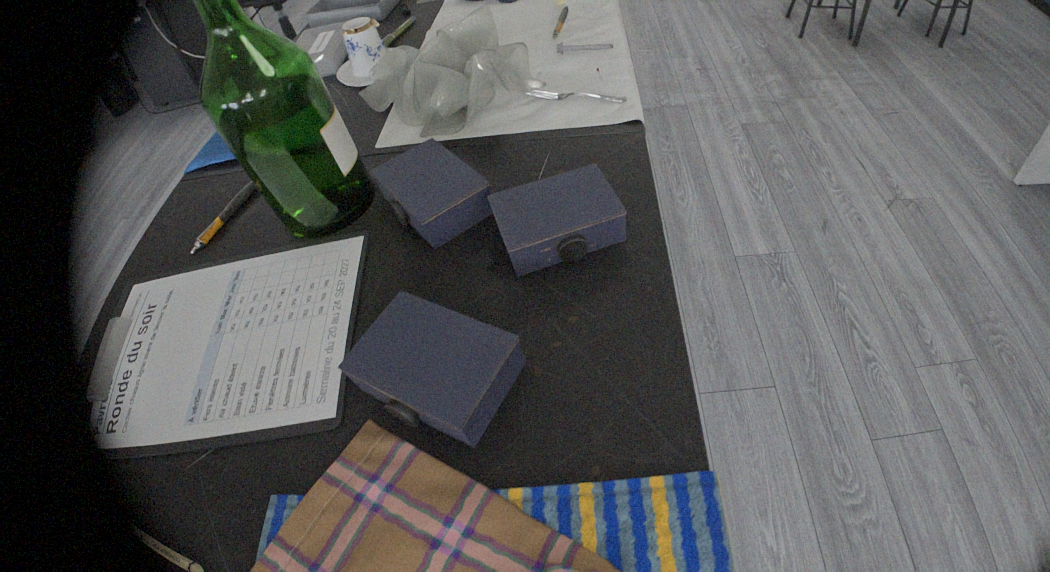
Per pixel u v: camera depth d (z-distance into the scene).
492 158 0.586
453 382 0.345
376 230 0.513
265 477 0.341
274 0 2.054
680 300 1.339
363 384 0.364
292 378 0.394
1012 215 1.502
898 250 1.423
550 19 0.846
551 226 0.445
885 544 0.914
